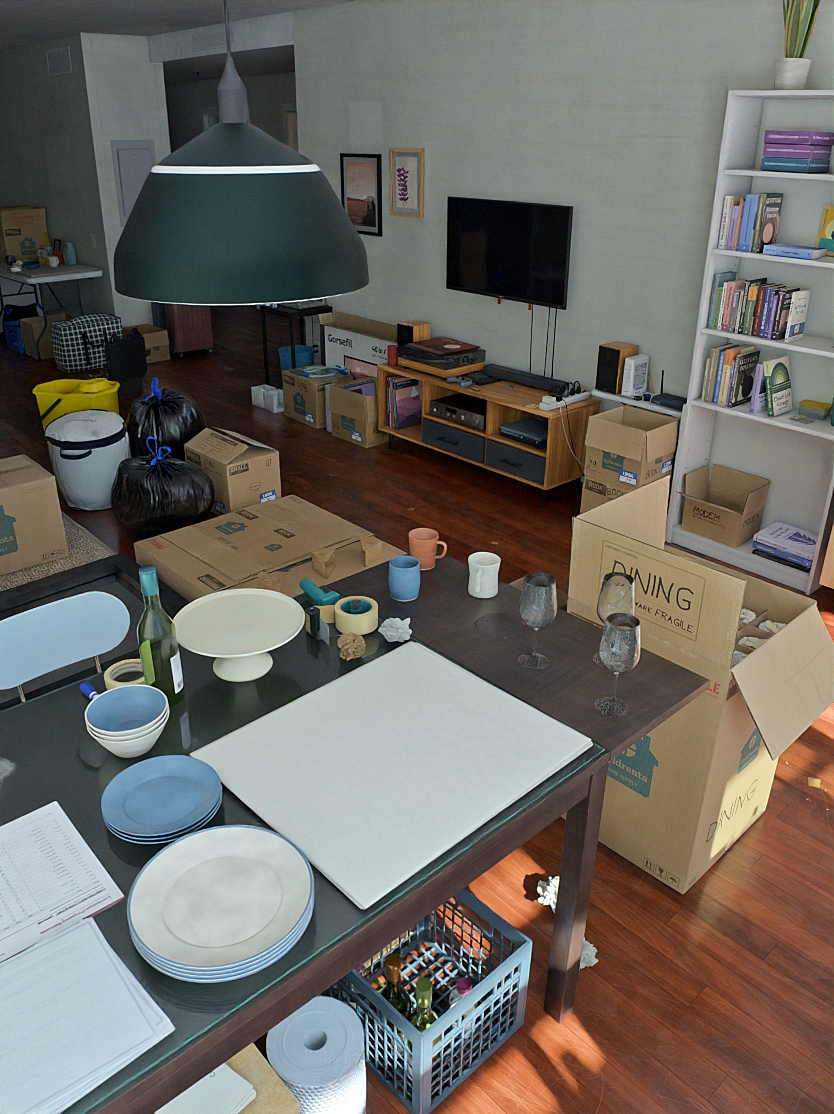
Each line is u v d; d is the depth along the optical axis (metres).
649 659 1.932
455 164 4.991
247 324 9.051
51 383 5.333
